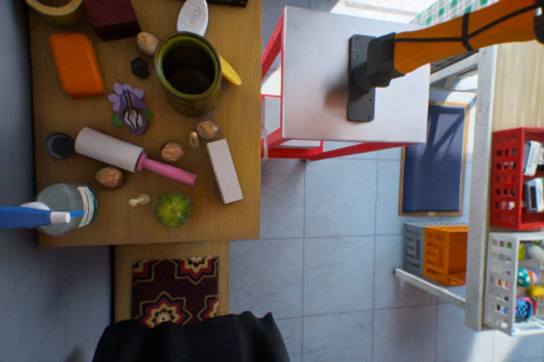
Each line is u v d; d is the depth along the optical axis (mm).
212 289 1101
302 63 678
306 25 676
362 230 1700
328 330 1681
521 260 1243
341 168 1647
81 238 583
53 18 526
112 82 581
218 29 623
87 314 828
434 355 1866
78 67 541
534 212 1204
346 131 714
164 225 569
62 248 676
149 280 1040
